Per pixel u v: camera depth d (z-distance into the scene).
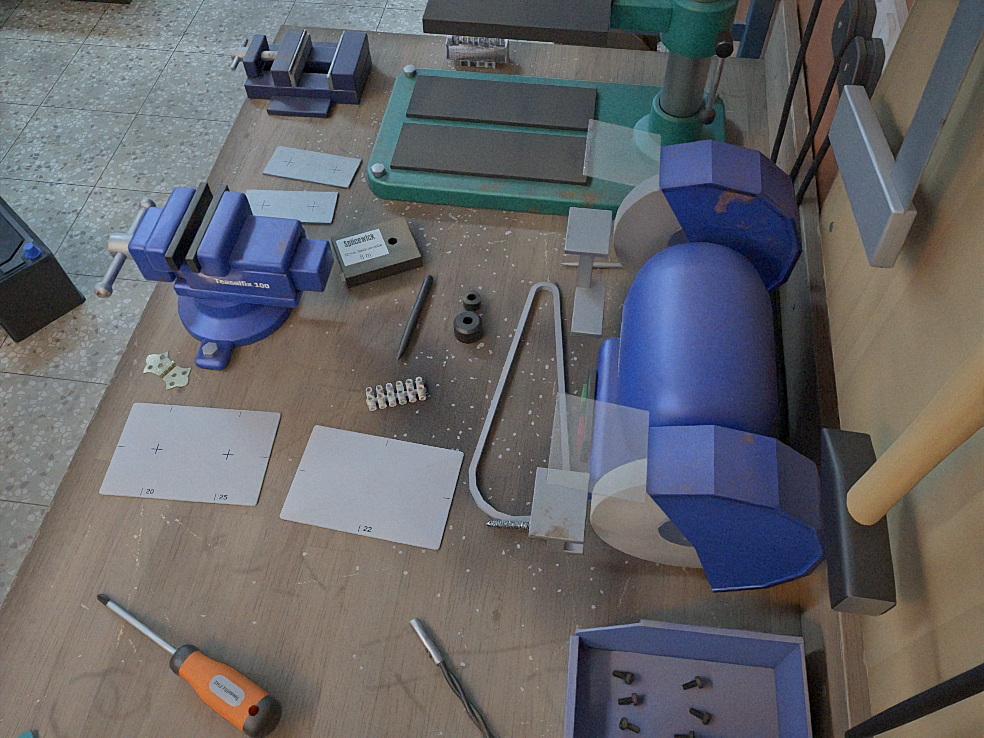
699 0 0.804
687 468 0.524
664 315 0.635
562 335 0.857
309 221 0.952
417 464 0.774
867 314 0.587
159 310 0.885
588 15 0.792
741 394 0.593
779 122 0.972
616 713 0.645
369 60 1.105
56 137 2.317
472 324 0.842
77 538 0.740
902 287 0.529
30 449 1.754
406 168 0.958
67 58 2.522
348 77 1.037
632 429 0.622
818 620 0.643
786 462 0.536
